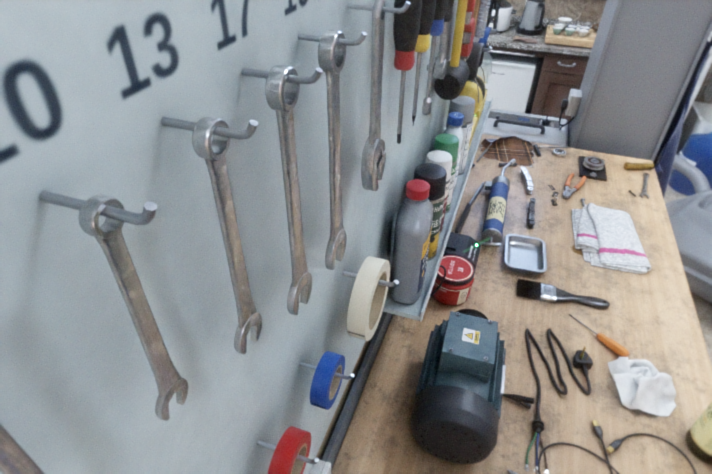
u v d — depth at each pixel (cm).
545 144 187.3
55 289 20.5
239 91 30.7
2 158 17.1
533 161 176.2
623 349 104.8
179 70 24.9
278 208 40.1
